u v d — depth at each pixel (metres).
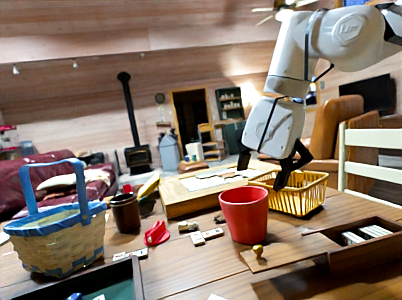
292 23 0.349
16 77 4.628
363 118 1.927
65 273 0.416
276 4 3.579
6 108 5.175
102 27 4.147
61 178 2.251
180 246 0.485
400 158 3.268
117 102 5.726
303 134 5.908
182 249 0.472
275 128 0.390
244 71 6.358
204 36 4.662
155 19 4.274
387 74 3.551
